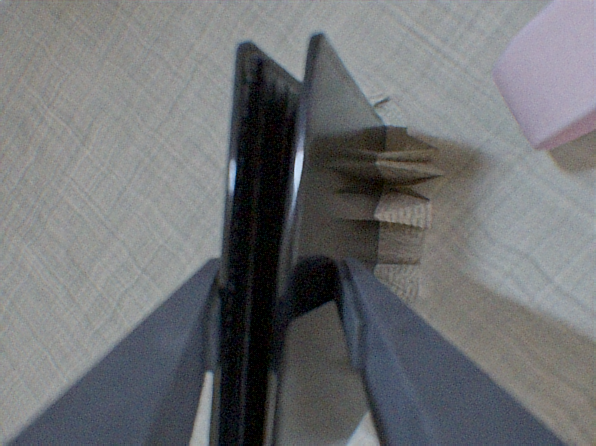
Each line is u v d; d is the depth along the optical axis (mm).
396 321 78
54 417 50
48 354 234
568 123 103
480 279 158
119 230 217
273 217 105
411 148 164
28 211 239
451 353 67
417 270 163
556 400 151
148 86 210
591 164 146
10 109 243
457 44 161
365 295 89
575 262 148
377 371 75
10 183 243
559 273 150
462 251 161
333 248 112
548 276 151
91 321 224
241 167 92
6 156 244
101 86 220
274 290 107
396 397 64
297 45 182
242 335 99
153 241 210
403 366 63
